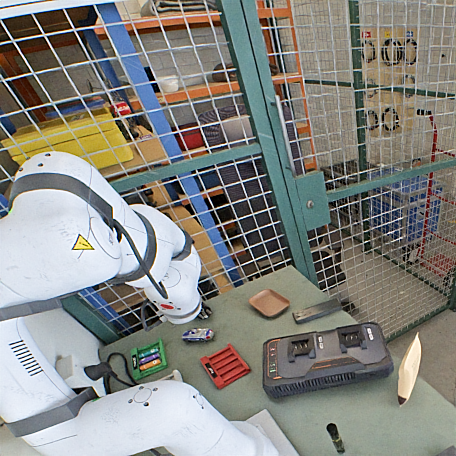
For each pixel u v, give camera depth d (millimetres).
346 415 595
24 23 622
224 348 706
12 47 925
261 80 608
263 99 634
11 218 203
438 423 578
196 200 781
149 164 604
